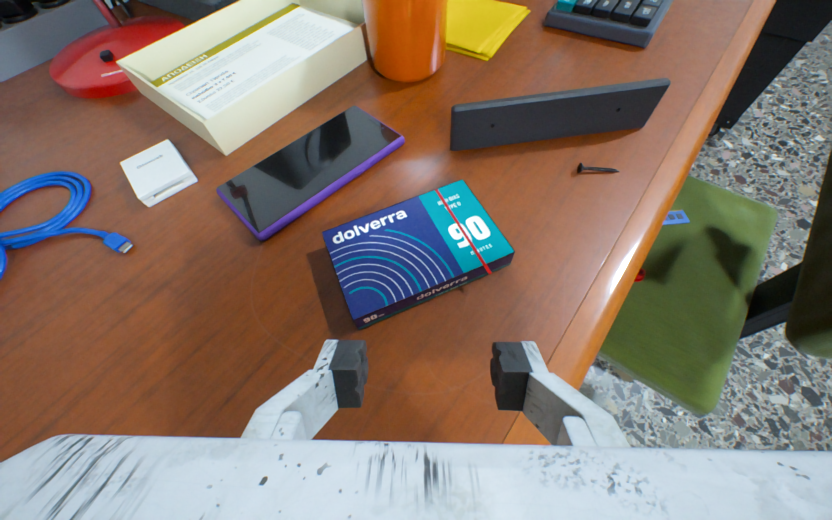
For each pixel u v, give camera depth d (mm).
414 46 308
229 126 293
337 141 290
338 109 330
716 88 306
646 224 236
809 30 933
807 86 1411
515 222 245
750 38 344
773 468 68
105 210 280
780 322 506
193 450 75
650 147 274
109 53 368
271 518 62
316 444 76
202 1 409
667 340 516
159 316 226
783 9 936
